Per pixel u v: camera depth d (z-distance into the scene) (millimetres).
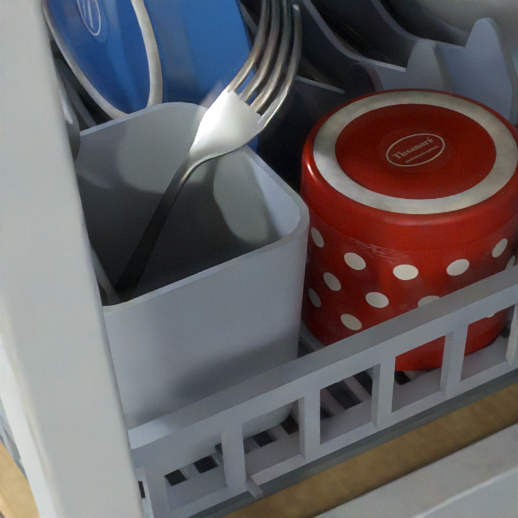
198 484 528
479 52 627
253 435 548
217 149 491
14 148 291
